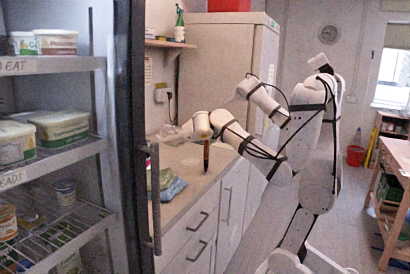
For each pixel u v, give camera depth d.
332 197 0.978
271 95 2.150
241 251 1.961
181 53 1.866
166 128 1.045
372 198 2.432
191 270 1.126
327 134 0.987
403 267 1.772
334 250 1.983
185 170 1.254
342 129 4.021
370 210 2.576
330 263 1.209
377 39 3.494
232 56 1.718
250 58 1.672
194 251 1.120
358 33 3.579
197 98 1.904
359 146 3.897
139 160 0.652
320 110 0.758
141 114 0.629
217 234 1.409
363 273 1.740
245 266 1.807
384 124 3.476
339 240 2.106
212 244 1.348
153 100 1.747
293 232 1.148
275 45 1.993
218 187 1.275
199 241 1.154
